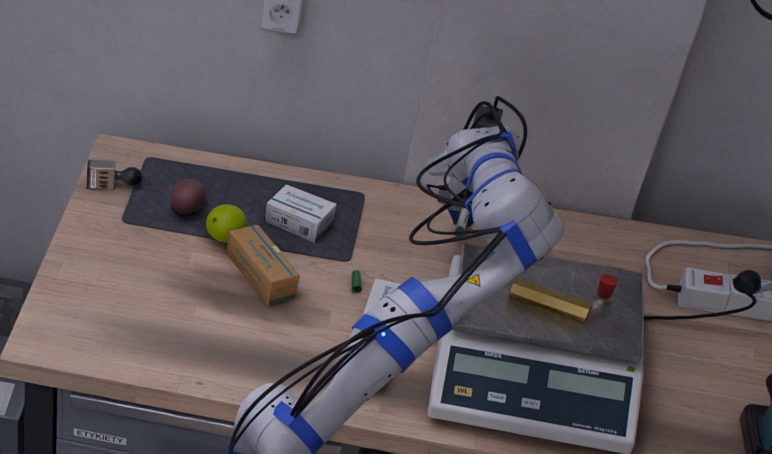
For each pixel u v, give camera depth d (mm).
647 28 2602
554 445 2400
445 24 2673
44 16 2976
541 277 2513
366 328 2009
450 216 2810
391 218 2799
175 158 2904
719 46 2723
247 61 2940
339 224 2775
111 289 2624
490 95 2742
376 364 2106
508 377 2404
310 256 2711
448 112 2782
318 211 2728
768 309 2616
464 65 2715
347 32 2855
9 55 3052
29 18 2987
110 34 2969
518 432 2390
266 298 2606
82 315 2572
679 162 2884
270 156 3068
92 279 2641
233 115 3025
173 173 2865
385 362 2108
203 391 2453
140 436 2582
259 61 2935
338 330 2573
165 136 3092
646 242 2775
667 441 2416
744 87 2763
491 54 2691
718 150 2852
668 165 2892
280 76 2946
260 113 3008
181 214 2777
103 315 2575
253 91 2980
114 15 2940
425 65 2864
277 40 2897
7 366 2495
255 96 2986
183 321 2572
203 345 2531
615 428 2363
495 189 2117
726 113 2801
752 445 2377
